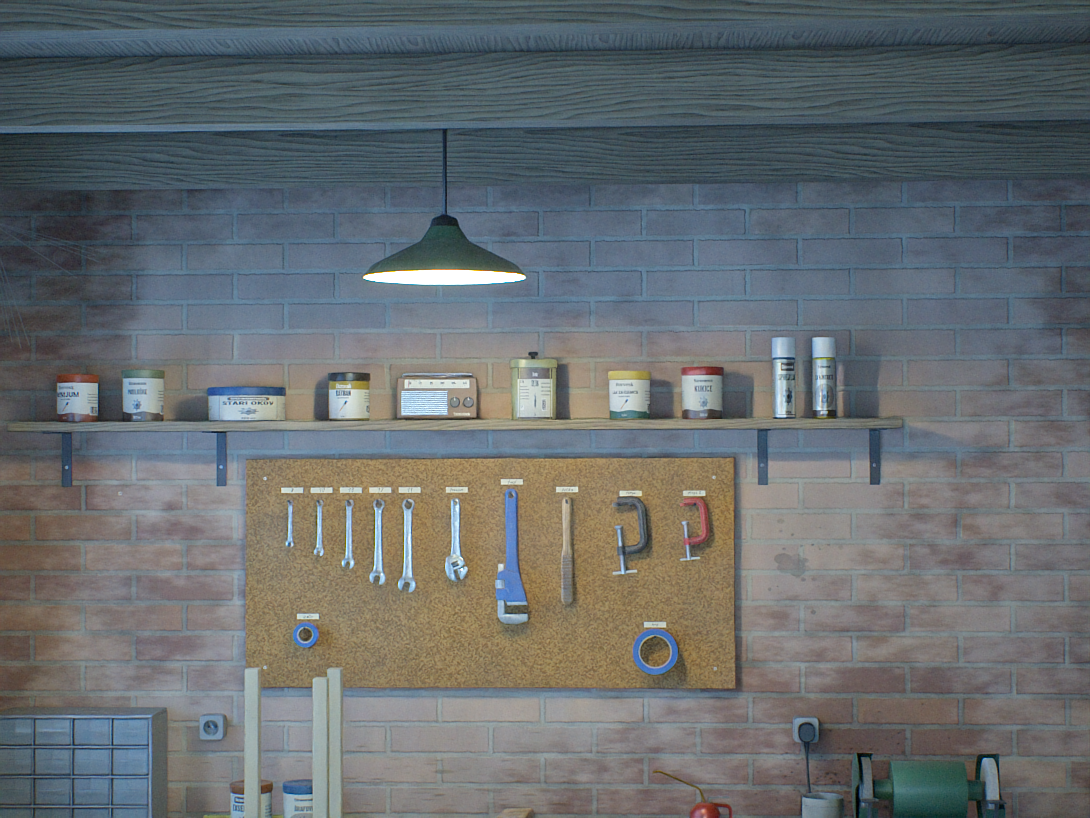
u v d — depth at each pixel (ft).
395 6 9.587
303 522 16.707
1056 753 16.426
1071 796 16.413
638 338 16.678
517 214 16.753
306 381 16.826
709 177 15.063
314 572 16.694
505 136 15.154
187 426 16.212
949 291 16.542
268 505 16.726
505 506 16.504
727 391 16.628
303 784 16.203
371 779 16.735
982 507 16.495
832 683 16.537
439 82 12.379
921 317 16.551
